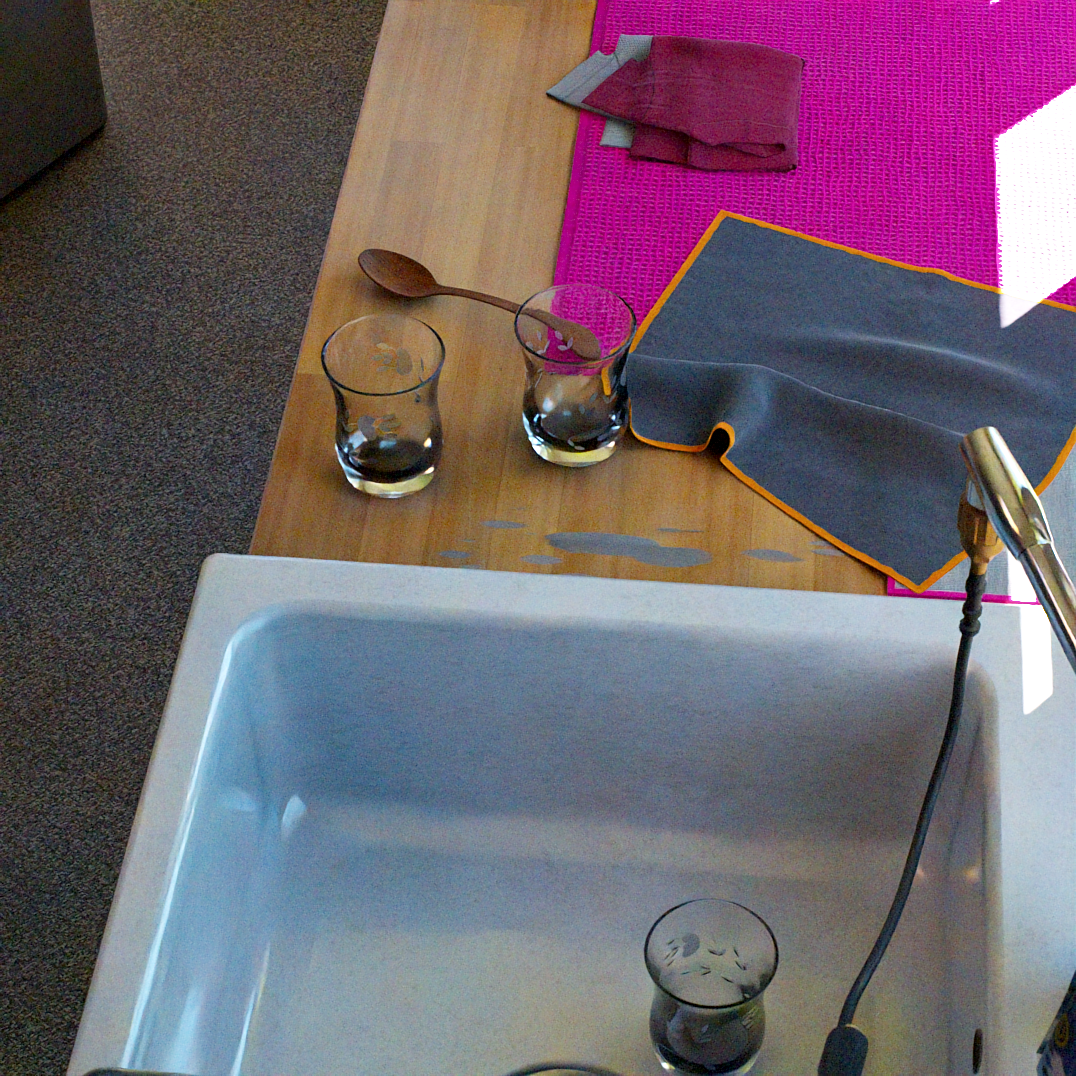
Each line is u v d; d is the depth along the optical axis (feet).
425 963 5.500
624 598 5.436
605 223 6.364
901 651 5.343
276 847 5.668
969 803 5.296
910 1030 5.346
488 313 6.152
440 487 5.744
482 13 7.016
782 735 5.536
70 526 9.568
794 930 5.543
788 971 5.471
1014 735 5.161
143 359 10.207
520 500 5.713
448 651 5.469
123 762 8.780
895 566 5.534
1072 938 4.817
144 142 11.189
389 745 5.682
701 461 5.791
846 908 5.579
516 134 6.637
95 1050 4.674
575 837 5.710
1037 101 6.695
